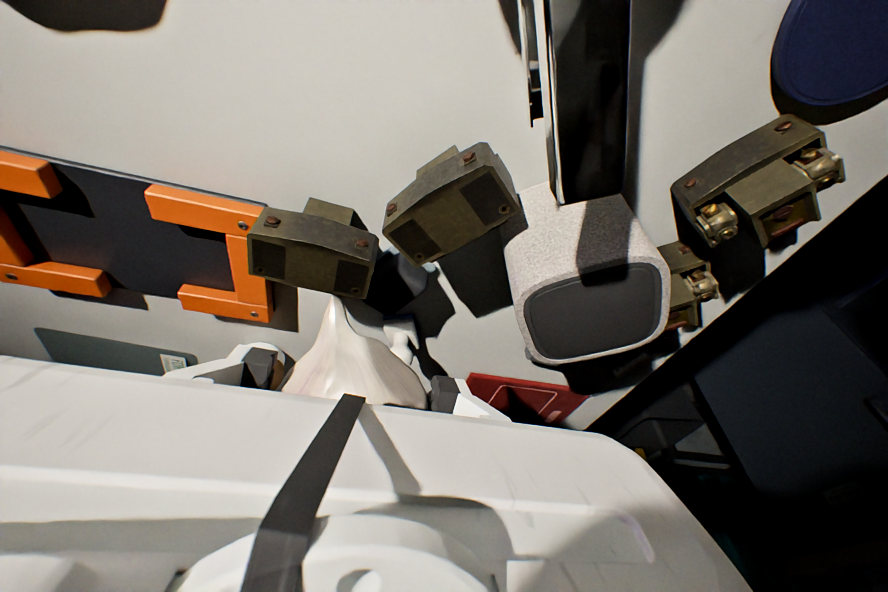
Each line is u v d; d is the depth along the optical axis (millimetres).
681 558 88
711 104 240
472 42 213
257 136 248
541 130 250
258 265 249
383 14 203
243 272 307
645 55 220
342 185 274
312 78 224
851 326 1232
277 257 245
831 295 1362
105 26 204
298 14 202
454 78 226
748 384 1448
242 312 342
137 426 82
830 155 225
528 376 466
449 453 103
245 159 259
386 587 56
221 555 55
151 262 314
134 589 52
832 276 1500
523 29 146
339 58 217
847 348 1173
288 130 245
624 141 121
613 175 127
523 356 435
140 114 236
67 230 289
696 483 1775
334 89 229
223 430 88
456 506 88
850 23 204
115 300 353
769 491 1312
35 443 71
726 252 330
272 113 238
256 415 96
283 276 257
